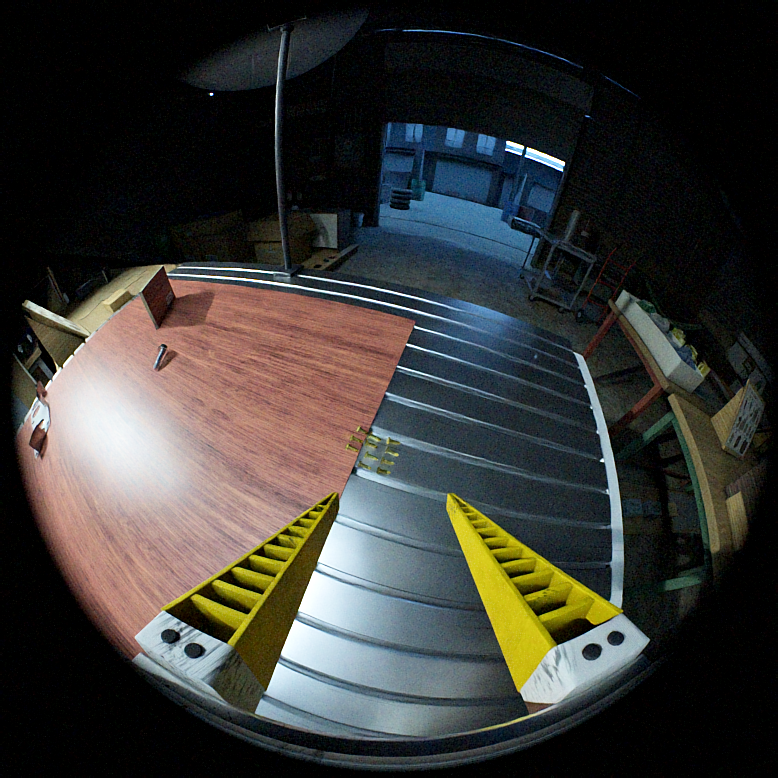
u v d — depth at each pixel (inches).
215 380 11.79
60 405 7.42
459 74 56.59
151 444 8.50
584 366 16.89
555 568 2.08
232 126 97.71
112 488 6.26
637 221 87.19
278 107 8.92
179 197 111.13
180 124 65.28
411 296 19.71
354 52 54.23
